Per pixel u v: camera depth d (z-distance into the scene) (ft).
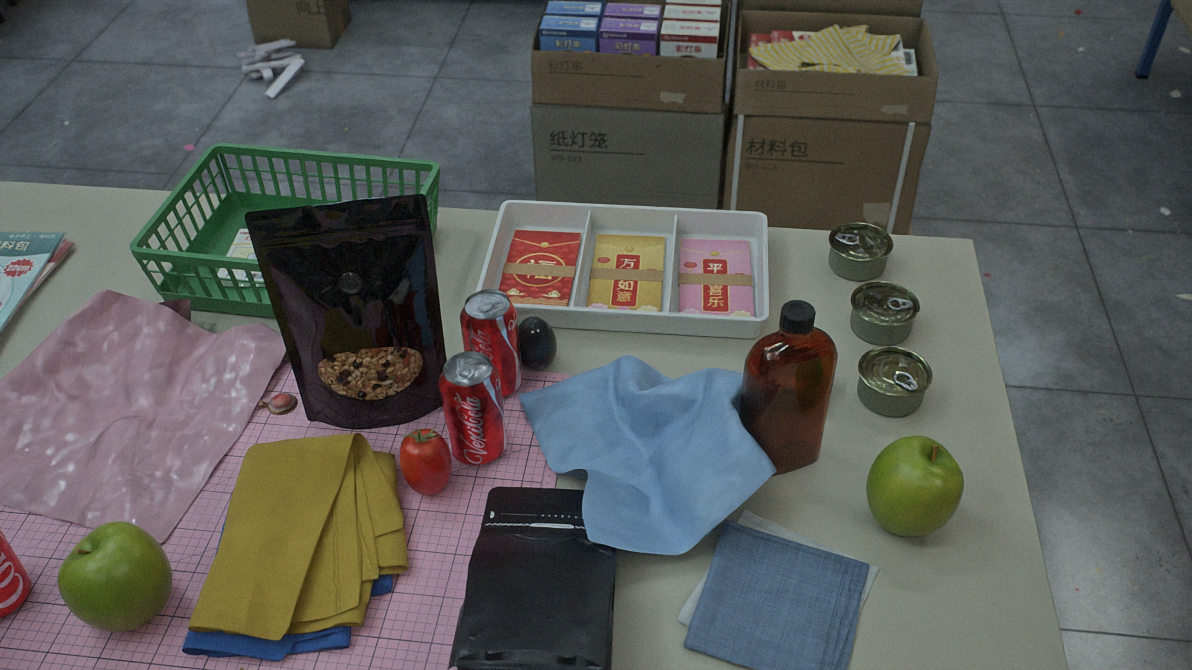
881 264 4.407
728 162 7.867
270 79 10.885
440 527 3.533
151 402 3.948
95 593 3.063
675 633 3.232
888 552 3.438
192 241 4.568
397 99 10.544
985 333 4.198
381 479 3.563
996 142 9.789
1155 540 6.487
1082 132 9.890
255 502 3.424
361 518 3.455
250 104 10.521
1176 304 8.087
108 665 3.176
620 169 8.023
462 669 2.916
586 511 3.415
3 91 10.796
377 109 10.409
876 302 4.165
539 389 3.976
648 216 4.652
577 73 7.536
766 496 3.615
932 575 3.370
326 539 3.382
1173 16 11.582
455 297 4.414
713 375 3.603
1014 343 7.799
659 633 3.233
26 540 3.521
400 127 10.155
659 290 4.381
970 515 3.542
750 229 4.636
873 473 3.408
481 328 3.714
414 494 3.638
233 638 3.176
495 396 3.538
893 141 7.572
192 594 3.355
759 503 3.594
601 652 2.913
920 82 7.261
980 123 10.035
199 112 10.424
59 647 3.223
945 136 9.879
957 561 3.407
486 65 11.026
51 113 10.458
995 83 10.581
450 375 3.511
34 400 3.988
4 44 11.555
